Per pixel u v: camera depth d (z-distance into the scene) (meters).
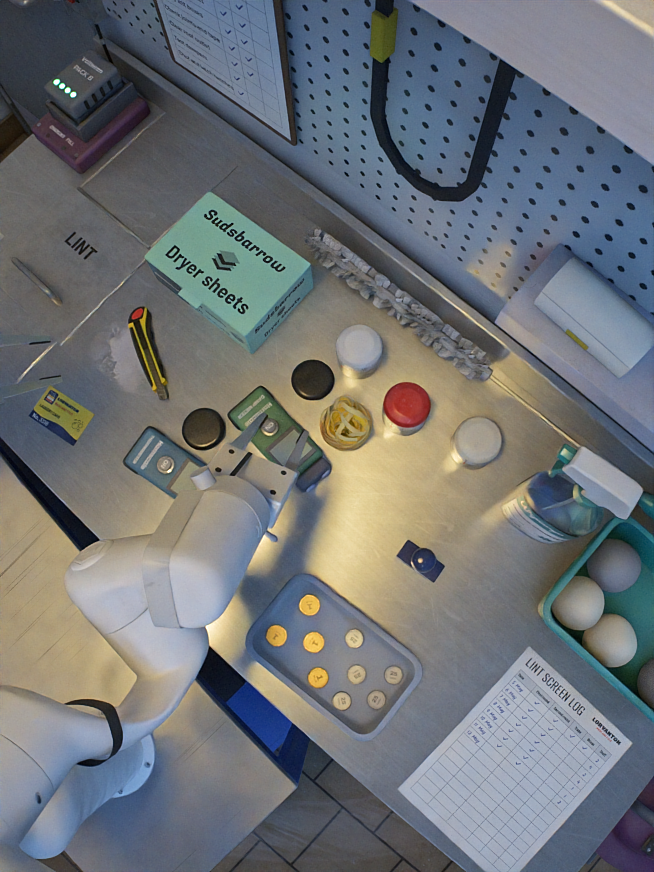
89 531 1.461
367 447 0.912
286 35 0.648
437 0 0.144
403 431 0.888
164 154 1.025
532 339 0.599
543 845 0.789
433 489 0.898
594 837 0.790
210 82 0.818
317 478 0.880
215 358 0.943
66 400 0.929
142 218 0.997
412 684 0.819
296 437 0.888
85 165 1.003
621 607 0.856
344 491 0.898
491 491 0.897
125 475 0.904
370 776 0.812
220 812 0.861
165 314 0.960
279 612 0.856
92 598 0.521
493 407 0.925
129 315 0.960
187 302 0.955
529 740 0.820
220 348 0.947
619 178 0.494
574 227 0.582
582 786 0.805
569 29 0.126
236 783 0.870
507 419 0.920
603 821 0.795
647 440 0.588
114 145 1.026
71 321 0.953
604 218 0.544
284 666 0.840
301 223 0.993
